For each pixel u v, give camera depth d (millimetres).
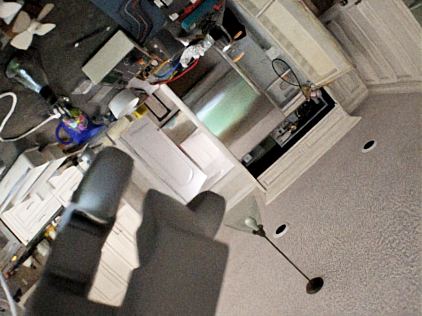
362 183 2008
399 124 2180
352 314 1186
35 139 918
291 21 2550
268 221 2724
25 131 798
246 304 1893
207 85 2942
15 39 381
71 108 944
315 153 3016
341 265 1528
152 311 78
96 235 137
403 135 2017
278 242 2280
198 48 1636
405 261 1184
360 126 2767
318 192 2432
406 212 1427
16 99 613
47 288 108
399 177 1705
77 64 742
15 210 3304
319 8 3396
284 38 2738
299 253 1943
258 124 3002
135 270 95
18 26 355
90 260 129
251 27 3124
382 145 2169
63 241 126
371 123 2618
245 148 3045
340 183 2260
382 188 1771
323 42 2419
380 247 1394
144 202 127
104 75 777
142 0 712
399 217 1445
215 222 157
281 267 1967
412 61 2144
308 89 2843
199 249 93
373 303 1144
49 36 527
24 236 3361
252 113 2984
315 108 3184
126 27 785
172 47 1032
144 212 119
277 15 2605
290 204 2661
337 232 1803
